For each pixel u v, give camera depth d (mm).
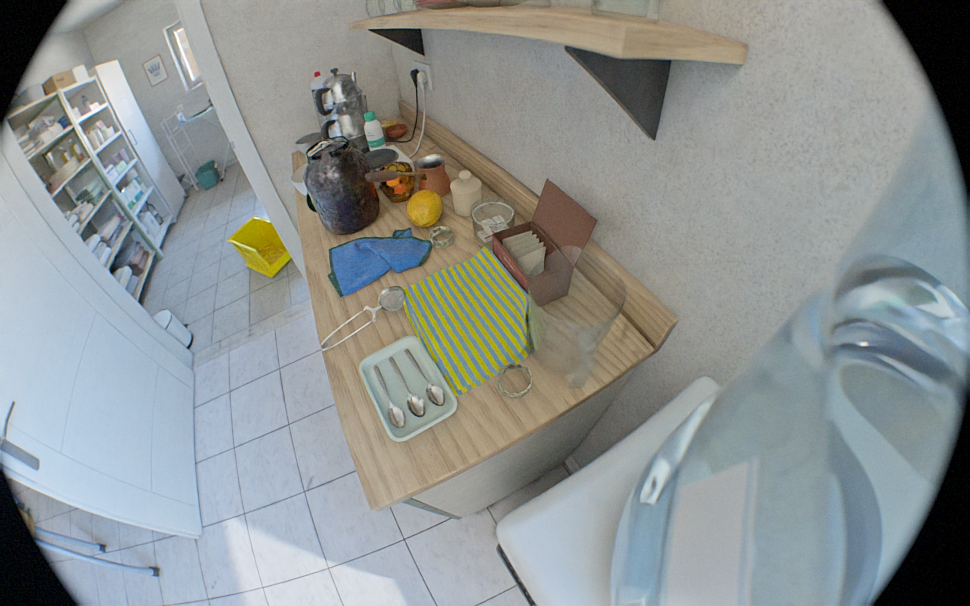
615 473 285
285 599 814
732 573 58
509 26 221
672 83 284
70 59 1201
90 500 491
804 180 201
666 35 153
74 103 1343
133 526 888
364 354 506
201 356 1577
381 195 809
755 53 185
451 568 923
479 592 862
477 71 631
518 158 657
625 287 486
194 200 3030
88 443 595
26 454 315
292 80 953
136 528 885
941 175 75
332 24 880
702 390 328
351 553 958
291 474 1158
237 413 1343
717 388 327
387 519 1047
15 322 410
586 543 245
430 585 884
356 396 459
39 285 549
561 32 181
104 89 1499
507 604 826
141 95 2281
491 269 571
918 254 114
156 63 2163
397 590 871
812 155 184
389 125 1149
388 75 1117
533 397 440
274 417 1331
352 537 999
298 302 1792
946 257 87
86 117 1307
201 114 2594
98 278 931
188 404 1316
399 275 614
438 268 617
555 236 528
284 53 870
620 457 296
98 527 820
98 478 571
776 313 279
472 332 513
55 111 1158
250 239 2057
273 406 1368
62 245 698
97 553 719
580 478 290
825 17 109
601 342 486
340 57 981
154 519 728
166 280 2098
